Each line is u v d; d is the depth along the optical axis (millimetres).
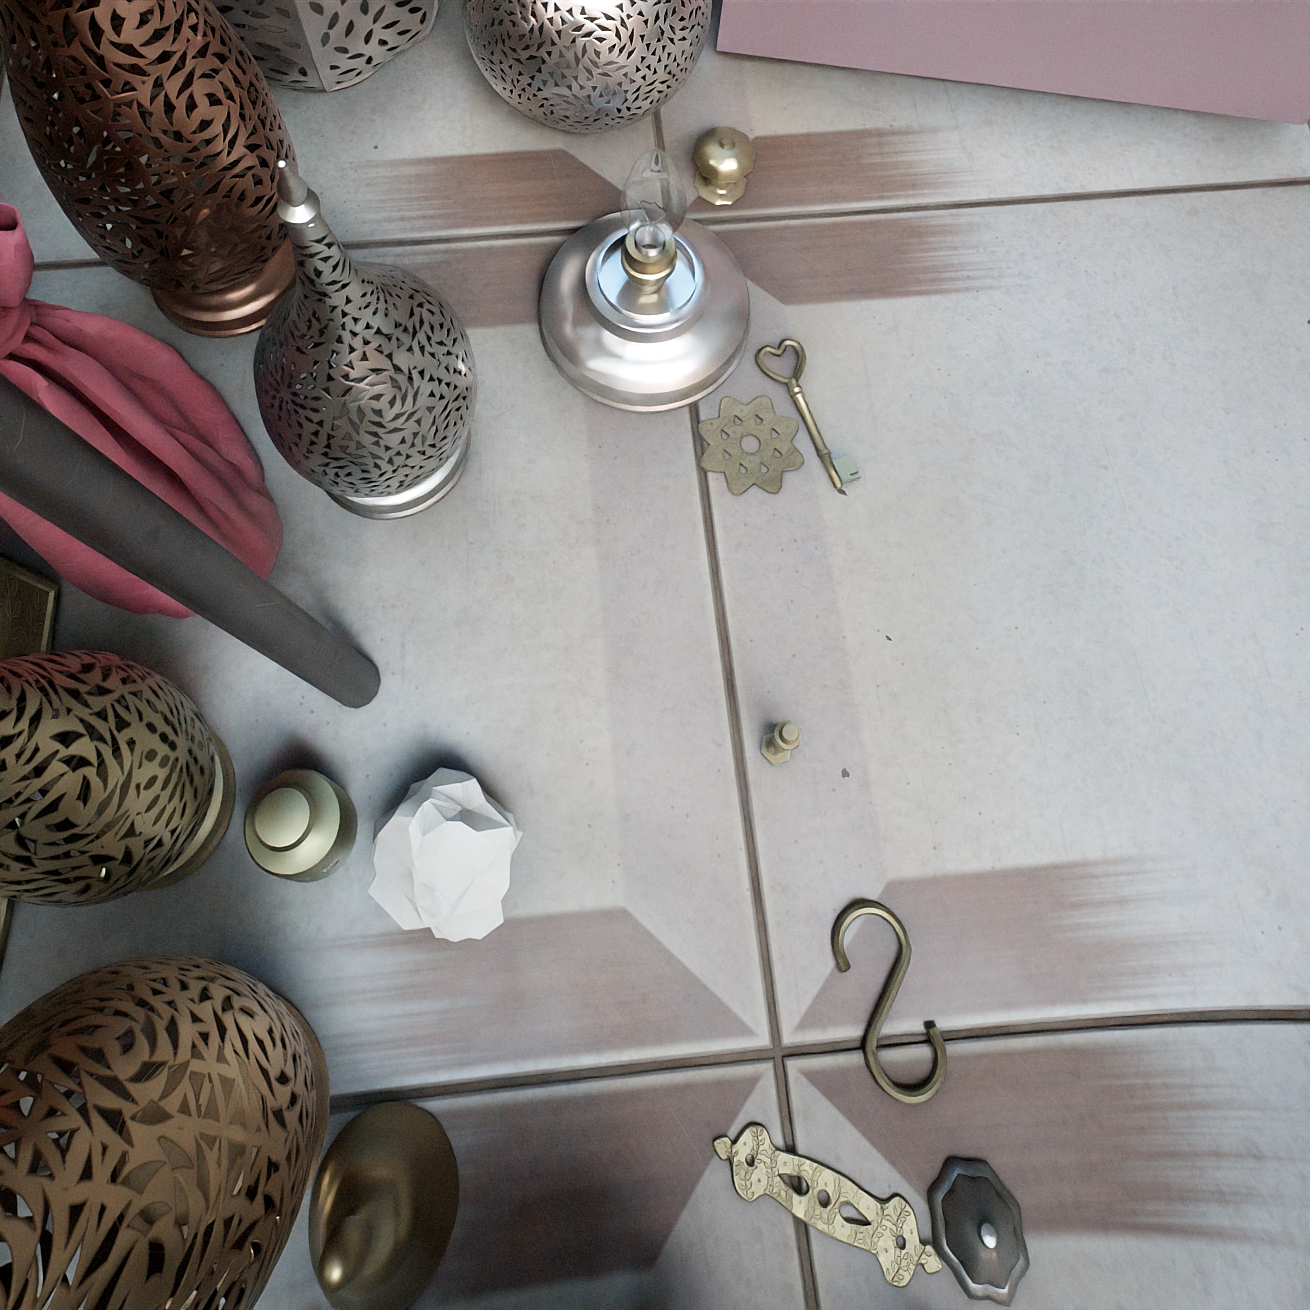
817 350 664
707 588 598
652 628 588
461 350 541
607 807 549
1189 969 523
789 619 592
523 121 737
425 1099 495
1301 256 699
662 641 585
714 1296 469
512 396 647
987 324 674
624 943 523
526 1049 503
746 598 596
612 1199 481
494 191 712
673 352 627
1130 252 699
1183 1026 513
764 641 586
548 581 599
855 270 689
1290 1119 502
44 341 407
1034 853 543
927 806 552
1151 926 530
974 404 650
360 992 512
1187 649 588
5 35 475
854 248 697
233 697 569
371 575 599
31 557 600
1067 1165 490
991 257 695
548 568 602
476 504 617
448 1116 492
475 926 507
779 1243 476
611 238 644
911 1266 473
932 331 671
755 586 599
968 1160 489
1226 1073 507
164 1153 331
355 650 552
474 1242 475
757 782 555
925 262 693
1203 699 577
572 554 605
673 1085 498
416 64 758
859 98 751
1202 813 553
